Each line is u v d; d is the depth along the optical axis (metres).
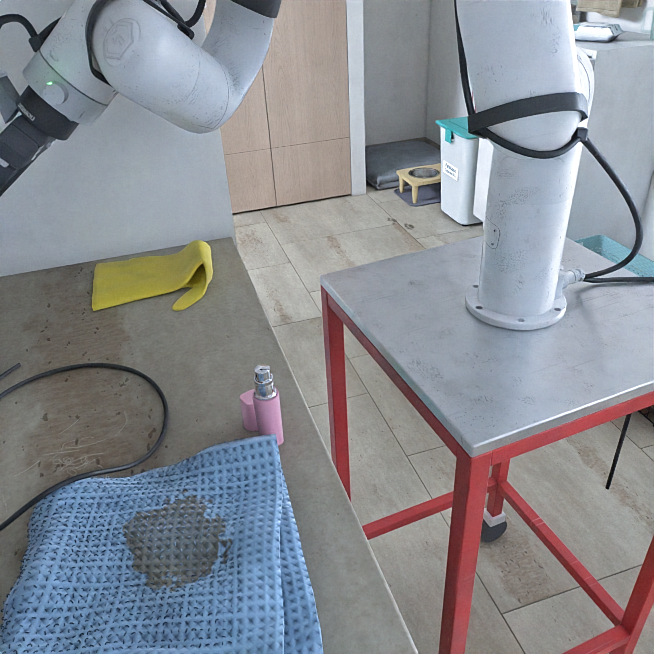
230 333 0.636
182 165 0.775
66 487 0.422
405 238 2.813
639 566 1.335
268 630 0.335
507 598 1.287
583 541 1.396
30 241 0.766
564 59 0.523
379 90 3.660
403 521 1.229
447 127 2.748
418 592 1.309
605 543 1.389
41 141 0.576
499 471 1.274
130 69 0.494
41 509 0.410
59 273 0.774
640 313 0.753
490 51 0.538
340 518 0.428
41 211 0.752
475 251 0.919
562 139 0.559
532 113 0.538
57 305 0.705
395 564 1.370
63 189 0.747
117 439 0.508
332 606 0.372
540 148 0.565
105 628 0.341
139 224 0.798
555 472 1.574
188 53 0.523
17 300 0.720
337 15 2.807
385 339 0.733
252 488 0.425
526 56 0.527
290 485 0.456
